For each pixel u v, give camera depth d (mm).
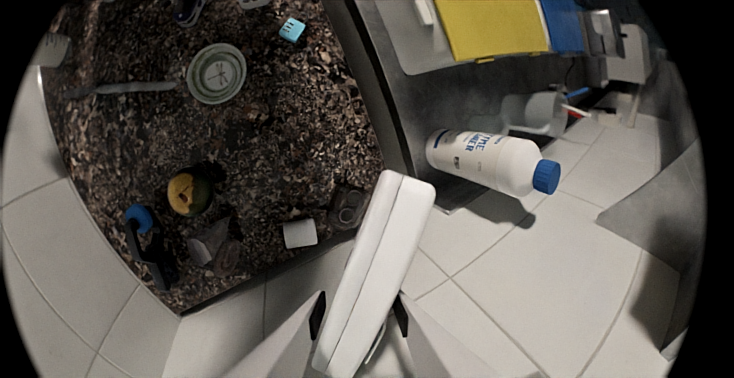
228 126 277
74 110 139
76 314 123
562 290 157
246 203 332
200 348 284
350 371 80
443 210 372
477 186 384
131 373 171
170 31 178
